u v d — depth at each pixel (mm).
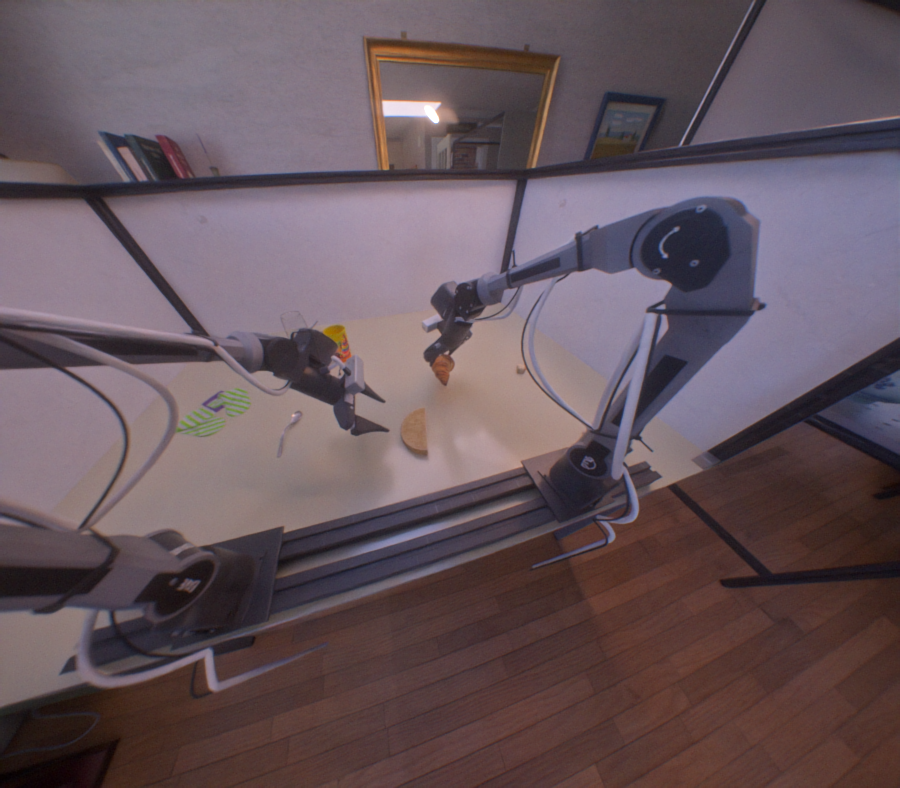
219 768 625
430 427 583
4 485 385
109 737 662
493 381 714
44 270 491
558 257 252
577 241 228
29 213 480
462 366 779
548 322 905
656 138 1351
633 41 1042
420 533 400
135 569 186
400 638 834
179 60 806
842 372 305
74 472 482
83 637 191
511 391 677
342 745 657
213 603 258
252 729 679
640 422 252
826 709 656
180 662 235
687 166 432
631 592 905
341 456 525
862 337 297
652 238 172
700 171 417
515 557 1019
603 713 684
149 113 870
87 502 449
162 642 273
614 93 1144
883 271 274
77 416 506
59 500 450
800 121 812
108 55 760
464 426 582
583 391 668
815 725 636
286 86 913
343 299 1011
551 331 899
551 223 787
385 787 602
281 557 344
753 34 613
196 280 814
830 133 276
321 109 982
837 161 288
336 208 784
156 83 827
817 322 330
